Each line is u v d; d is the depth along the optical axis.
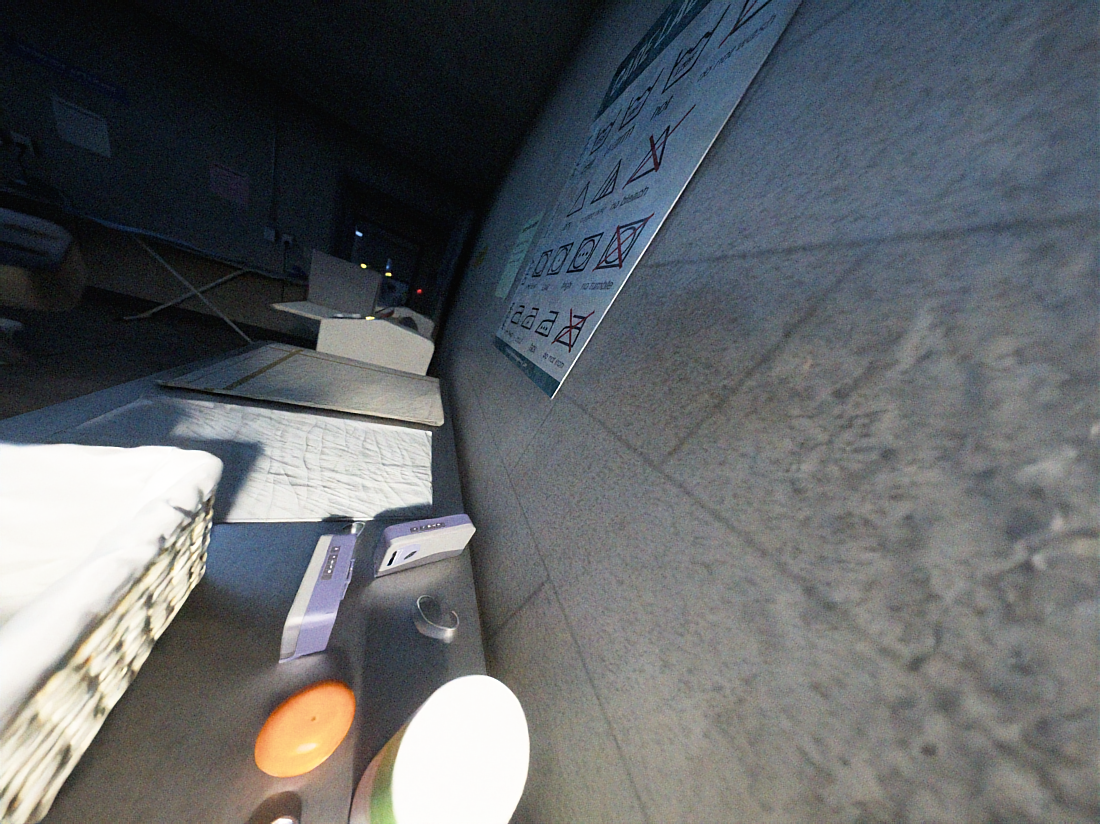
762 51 0.234
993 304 0.108
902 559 0.110
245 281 2.583
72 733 0.165
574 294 0.416
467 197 2.678
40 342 1.636
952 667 0.096
